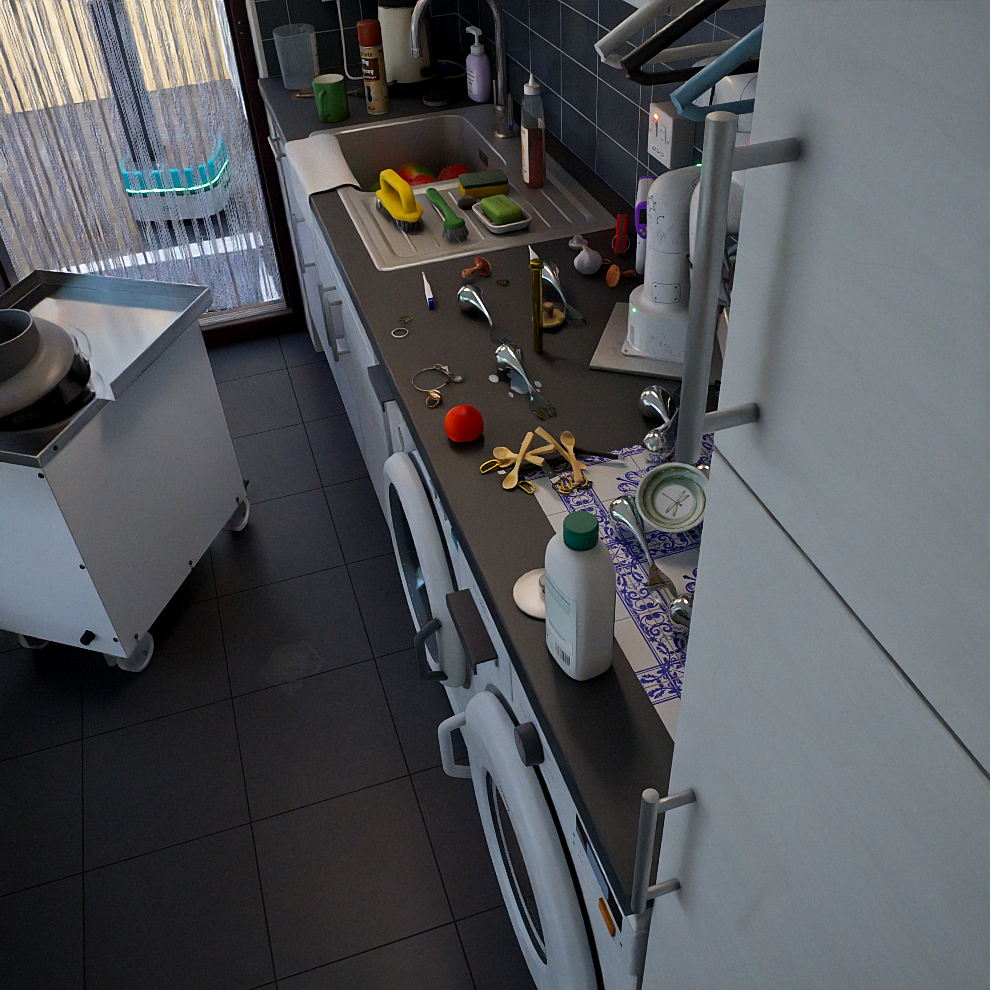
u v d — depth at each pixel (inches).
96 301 89.14
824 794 19.83
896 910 18.06
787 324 16.96
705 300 16.52
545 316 64.22
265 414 123.14
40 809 80.23
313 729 85.44
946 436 13.62
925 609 15.06
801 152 15.31
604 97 78.08
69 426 74.03
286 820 78.59
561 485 51.28
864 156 13.85
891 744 16.92
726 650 22.98
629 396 57.65
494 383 59.37
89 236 126.08
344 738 84.57
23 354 74.64
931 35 12.01
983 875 15.16
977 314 12.46
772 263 16.95
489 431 55.61
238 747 84.30
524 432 55.38
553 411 56.60
